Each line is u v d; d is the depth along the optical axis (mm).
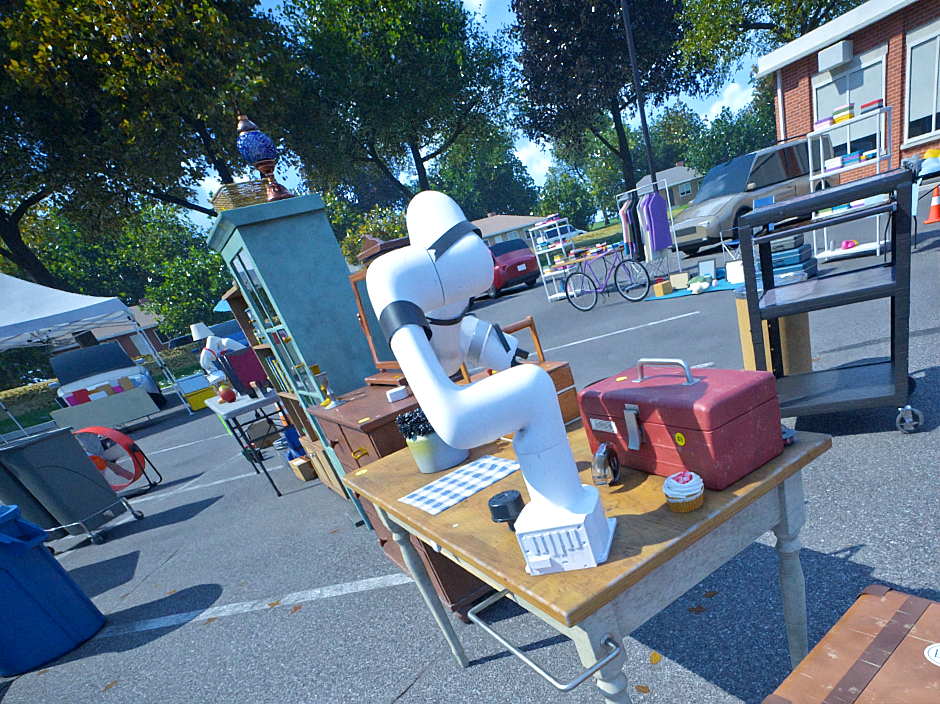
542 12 28626
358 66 25701
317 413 2189
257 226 2185
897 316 2402
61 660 2908
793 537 1121
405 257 724
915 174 2184
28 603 2814
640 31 28926
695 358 4956
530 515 862
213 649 2587
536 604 820
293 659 2330
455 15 25746
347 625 2459
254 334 3817
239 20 22560
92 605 3105
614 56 28959
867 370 2974
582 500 851
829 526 2164
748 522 1034
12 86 20528
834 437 2839
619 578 797
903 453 2513
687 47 27162
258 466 5794
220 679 2341
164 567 3778
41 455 4427
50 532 4688
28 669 2879
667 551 840
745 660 1672
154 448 9028
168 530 4557
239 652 2499
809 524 2212
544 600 795
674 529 871
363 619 2468
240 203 2314
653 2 28946
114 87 20159
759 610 1849
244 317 3759
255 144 2126
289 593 2902
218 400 4575
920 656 739
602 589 783
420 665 2066
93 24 19924
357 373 2539
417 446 1396
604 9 27800
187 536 4271
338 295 2411
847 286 2556
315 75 26180
